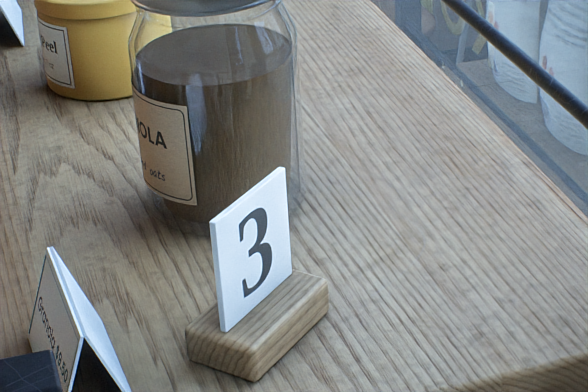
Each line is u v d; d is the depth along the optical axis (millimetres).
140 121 606
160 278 588
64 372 493
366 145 693
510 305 554
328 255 598
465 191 643
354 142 696
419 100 738
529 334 535
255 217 516
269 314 527
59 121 740
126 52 747
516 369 515
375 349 532
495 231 609
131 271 595
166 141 595
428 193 644
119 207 648
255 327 519
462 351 528
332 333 544
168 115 586
